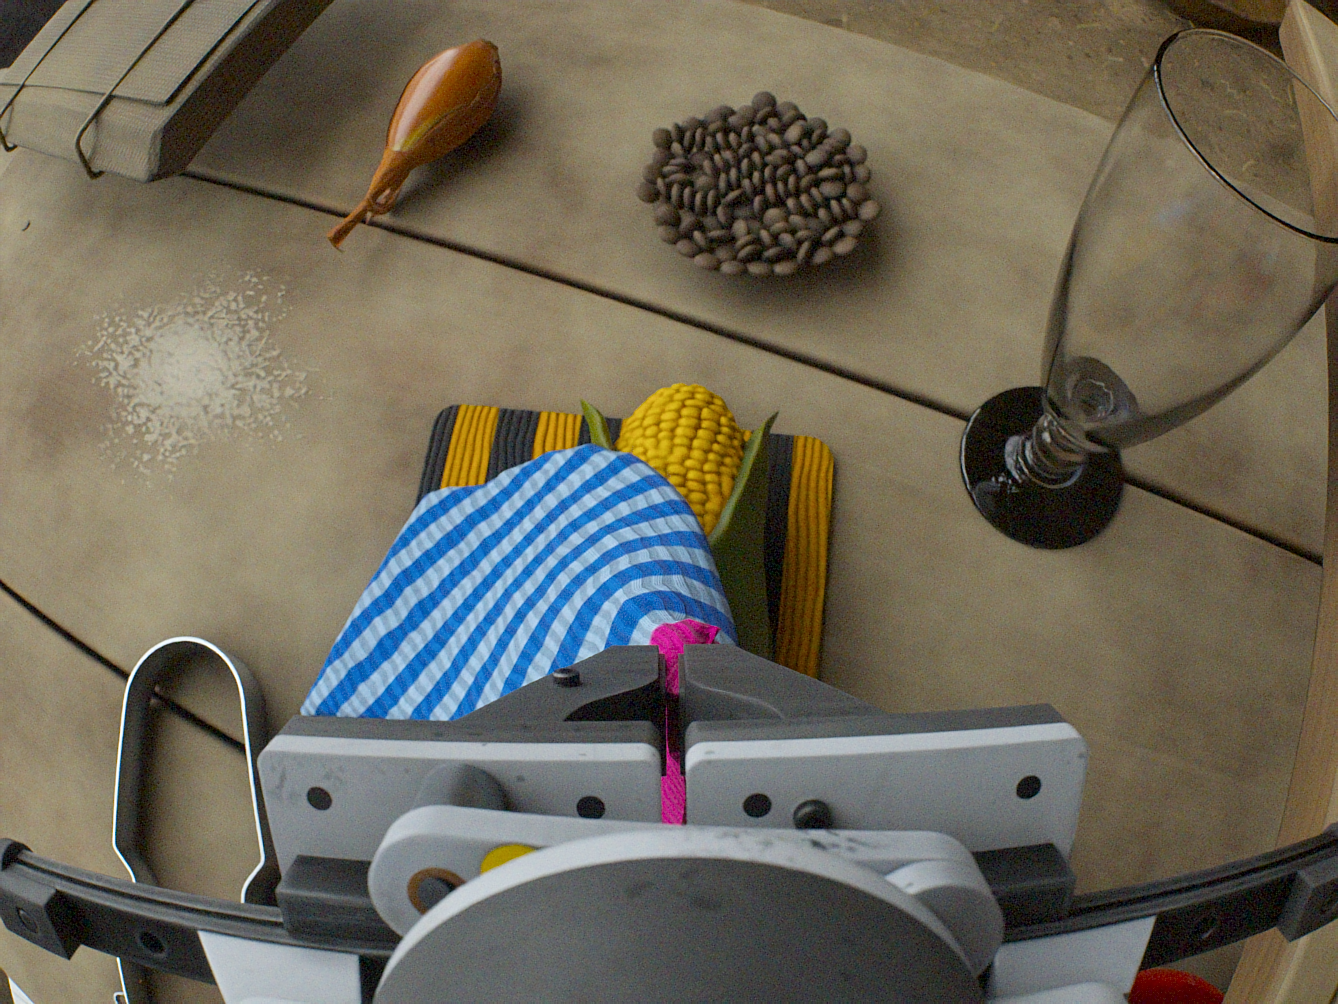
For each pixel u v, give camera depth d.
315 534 0.322
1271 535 0.313
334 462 0.332
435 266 0.360
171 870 0.279
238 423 0.338
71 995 0.256
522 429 0.330
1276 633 0.298
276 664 0.306
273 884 0.279
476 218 0.368
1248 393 0.332
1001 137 0.378
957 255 0.356
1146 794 0.282
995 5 1.225
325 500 0.326
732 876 0.066
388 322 0.352
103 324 0.359
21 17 1.427
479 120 0.367
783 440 0.325
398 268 0.360
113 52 0.329
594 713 0.140
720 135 0.352
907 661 0.301
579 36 0.404
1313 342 0.341
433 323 0.351
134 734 0.288
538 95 0.391
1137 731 0.289
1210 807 0.278
